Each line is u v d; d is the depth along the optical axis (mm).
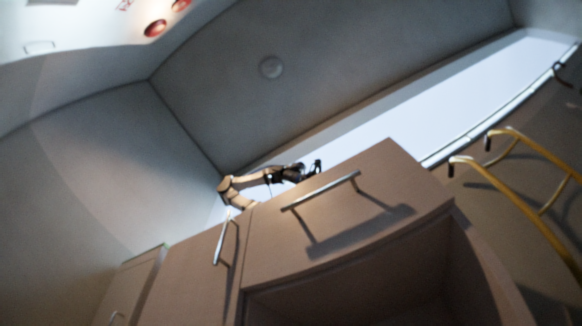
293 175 853
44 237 478
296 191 489
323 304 354
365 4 1418
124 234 963
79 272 586
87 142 928
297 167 900
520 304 79
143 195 1241
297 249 343
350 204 356
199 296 366
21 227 366
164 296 423
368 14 1470
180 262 521
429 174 291
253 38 1631
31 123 528
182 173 1749
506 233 380
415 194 282
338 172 452
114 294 570
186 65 1730
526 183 402
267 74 1772
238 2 1439
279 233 403
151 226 1187
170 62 1698
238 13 1497
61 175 689
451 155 774
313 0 1434
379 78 1798
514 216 386
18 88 305
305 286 309
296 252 339
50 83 520
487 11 1132
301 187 490
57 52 424
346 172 435
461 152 751
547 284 155
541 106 459
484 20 1217
